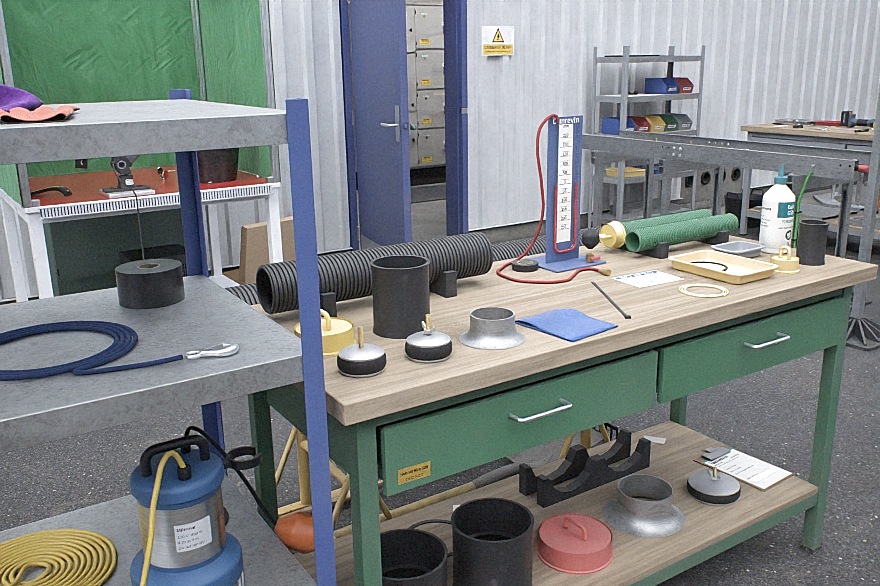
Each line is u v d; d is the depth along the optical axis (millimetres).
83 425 1148
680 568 2085
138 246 4625
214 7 4235
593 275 2147
